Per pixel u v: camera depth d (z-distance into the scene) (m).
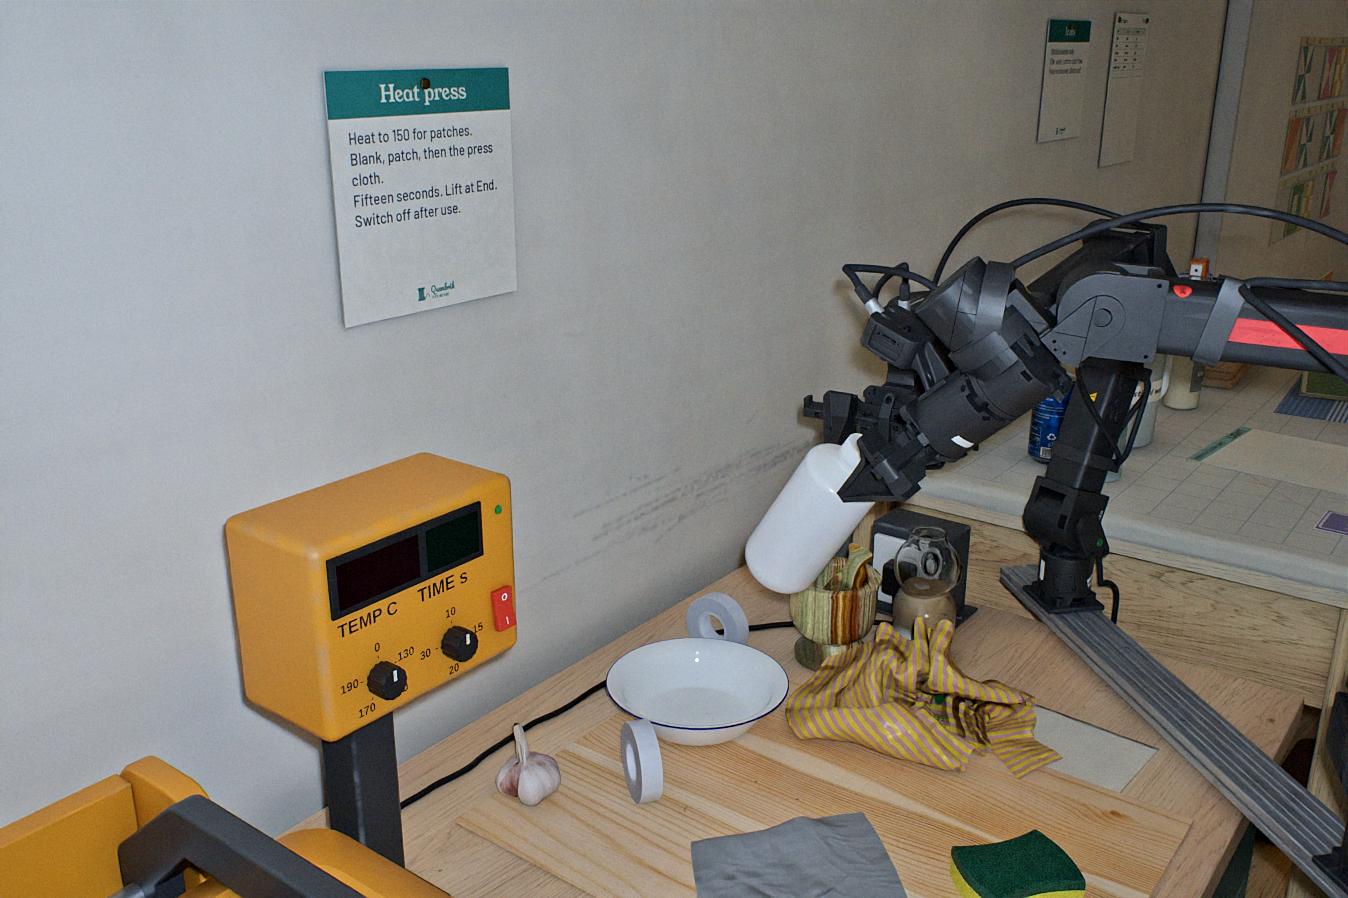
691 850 1.025
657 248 1.376
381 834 0.919
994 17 1.962
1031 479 1.622
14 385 0.834
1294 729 1.263
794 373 1.674
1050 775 1.136
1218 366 2.037
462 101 1.099
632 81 1.286
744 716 1.228
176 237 0.908
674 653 1.292
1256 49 3.117
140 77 0.863
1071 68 2.258
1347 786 0.914
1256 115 3.251
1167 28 2.675
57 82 0.818
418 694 0.879
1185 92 2.875
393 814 0.925
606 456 1.375
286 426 1.020
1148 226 1.290
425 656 0.877
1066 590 1.418
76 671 0.912
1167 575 1.520
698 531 1.557
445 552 0.867
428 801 1.103
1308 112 3.762
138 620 0.945
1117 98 2.491
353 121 1.009
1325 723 1.433
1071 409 1.391
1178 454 1.720
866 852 1.026
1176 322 0.853
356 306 1.048
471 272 1.148
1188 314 0.849
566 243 1.253
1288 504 1.534
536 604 1.327
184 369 0.935
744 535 1.651
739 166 1.473
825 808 1.087
